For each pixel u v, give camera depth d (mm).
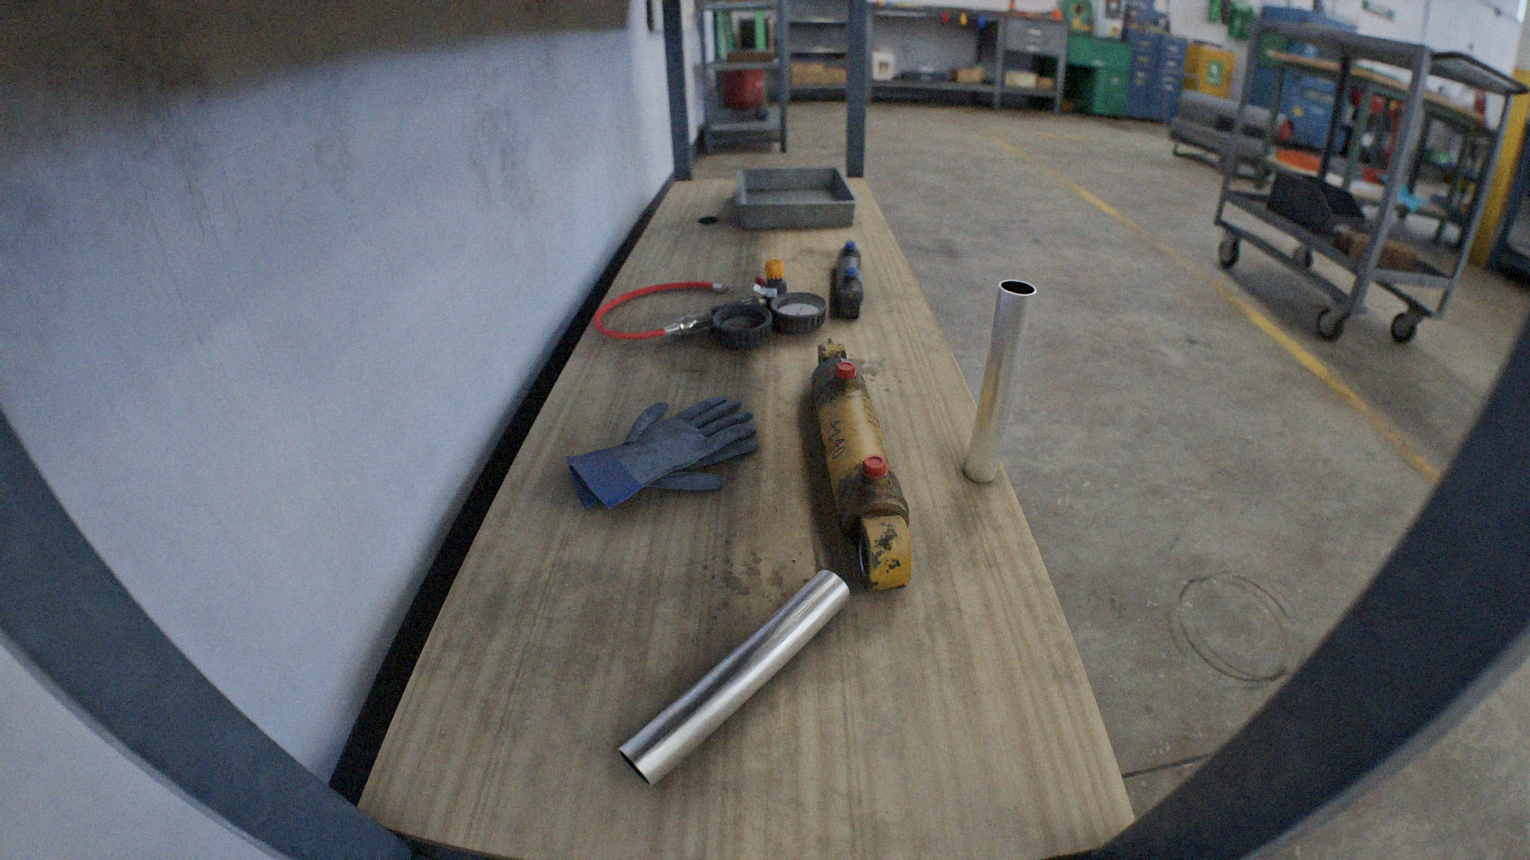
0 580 118
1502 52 4223
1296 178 1519
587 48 1330
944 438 789
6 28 159
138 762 178
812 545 640
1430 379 1168
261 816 230
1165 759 541
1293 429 1037
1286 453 975
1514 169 1777
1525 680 444
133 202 290
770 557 627
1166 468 972
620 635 544
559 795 405
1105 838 350
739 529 663
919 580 592
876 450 663
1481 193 1006
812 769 429
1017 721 449
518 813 389
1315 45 1387
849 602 573
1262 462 960
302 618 464
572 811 394
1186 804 243
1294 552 767
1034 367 1279
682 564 621
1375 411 1066
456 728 448
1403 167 994
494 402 928
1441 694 114
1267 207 1679
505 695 481
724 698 451
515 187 991
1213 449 1006
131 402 298
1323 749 162
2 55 162
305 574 478
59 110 215
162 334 328
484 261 889
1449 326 1456
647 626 553
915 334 1035
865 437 680
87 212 252
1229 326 1439
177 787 187
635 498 708
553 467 757
